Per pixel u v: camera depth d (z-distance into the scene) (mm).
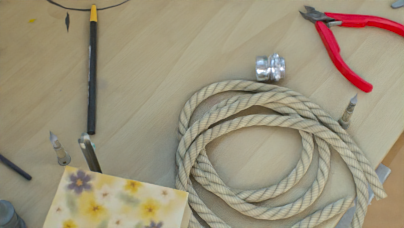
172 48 617
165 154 548
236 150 551
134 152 548
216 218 502
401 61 613
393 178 1523
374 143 558
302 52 617
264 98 559
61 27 630
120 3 650
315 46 622
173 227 425
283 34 630
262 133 562
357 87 592
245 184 532
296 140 558
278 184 522
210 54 614
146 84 591
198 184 531
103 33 627
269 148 553
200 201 511
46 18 637
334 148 554
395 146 1575
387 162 1547
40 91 584
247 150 551
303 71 603
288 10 649
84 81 592
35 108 573
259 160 546
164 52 614
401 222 1457
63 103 577
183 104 579
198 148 526
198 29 632
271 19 642
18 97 580
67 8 645
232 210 518
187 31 630
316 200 525
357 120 572
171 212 431
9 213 461
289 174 538
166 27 633
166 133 560
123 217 429
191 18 640
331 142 539
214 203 521
